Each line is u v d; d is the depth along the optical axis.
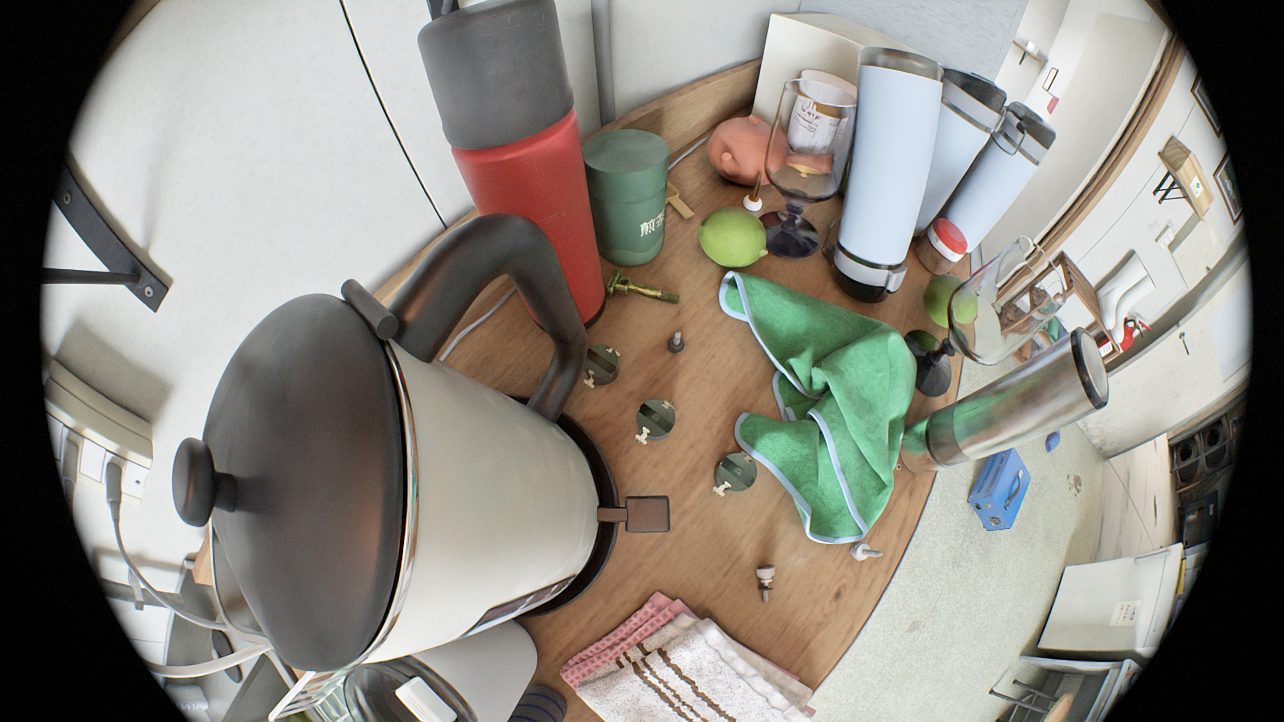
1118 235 0.463
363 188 0.197
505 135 0.136
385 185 0.213
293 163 0.135
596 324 0.320
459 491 0.075
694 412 0.278
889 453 0.243
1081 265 0.729
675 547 0.224
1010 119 0.195
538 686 0.154
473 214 0.272
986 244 1.521
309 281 0.191
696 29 0.376
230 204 0.102
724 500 0.242
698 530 0.230
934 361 0.279
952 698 0.393
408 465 0.059
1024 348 1.098
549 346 0.308
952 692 0.413
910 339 0.307
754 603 0.198
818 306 0.306
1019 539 0.717
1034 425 0.114
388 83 0.162
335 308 0.072
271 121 0.103
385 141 0.191
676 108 0.398
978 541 0.775
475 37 0.094
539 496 0.123
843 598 0.191
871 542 0.213
